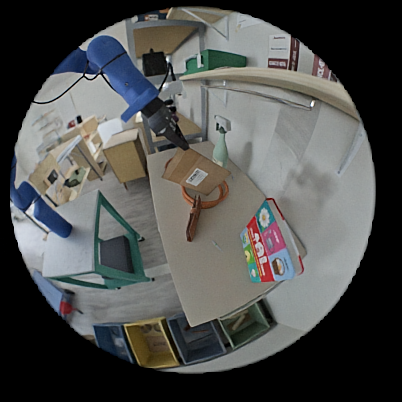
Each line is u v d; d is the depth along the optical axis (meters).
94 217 0.476
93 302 0.662
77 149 1.407
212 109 0.693
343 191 0.173
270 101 0.313
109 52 0.108
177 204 0.488
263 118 0.378
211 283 0.291
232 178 0.568
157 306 0.738
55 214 0.335
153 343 0.484
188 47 0.578
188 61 0.362
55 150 1.034
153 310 0.711
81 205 0.520
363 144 0.093
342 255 0.167
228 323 0.614
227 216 0.440
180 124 0.997
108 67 0.130
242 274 0.299
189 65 0.380
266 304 0.605
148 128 0.697
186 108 1.129
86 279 0.811
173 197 0.513
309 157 0.260
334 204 0.205
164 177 0.428
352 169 0.138
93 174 1.830
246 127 0.486
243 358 0.251
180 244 0.378
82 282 0.456
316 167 0.245
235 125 0.553
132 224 1.294
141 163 1.417
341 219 0.183
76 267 0.304
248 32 0.195
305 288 0.298
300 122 0.247
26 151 1.935
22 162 1.989
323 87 0.063
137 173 1.486
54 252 0.322
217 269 0.318
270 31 0.135
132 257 0.849
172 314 0.695
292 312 0.344
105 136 1.883
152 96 0.173
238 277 0.295
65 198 1.139
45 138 2.270
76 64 0.100
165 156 0.732
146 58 0.424
